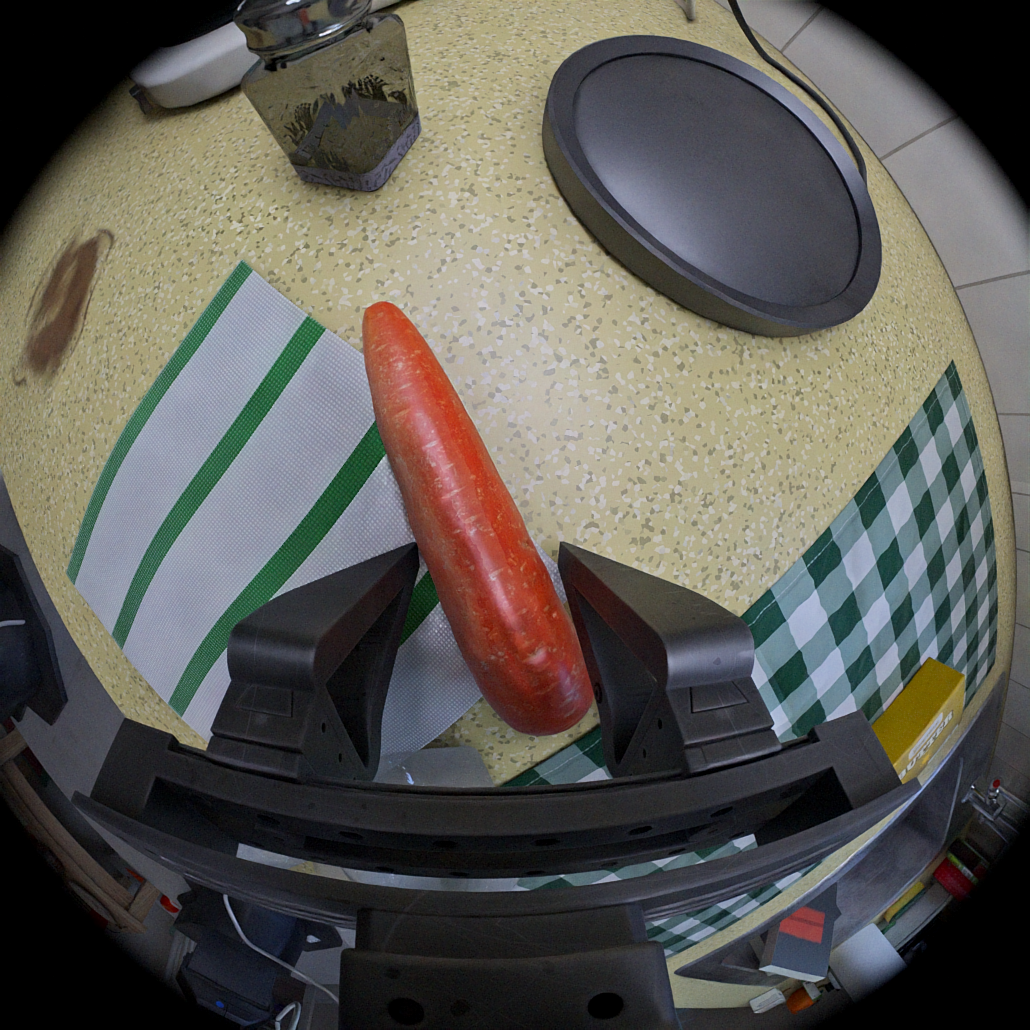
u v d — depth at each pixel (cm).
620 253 14.2
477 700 16.7
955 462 17.9
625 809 5.3
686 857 19.9
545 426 15.6
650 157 12.7
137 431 13.8
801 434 16.5
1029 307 10.2
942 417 17.3
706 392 15.9
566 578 13.8
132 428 13.7
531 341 15.1
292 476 14.9
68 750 23.4
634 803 5.4
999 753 25.9
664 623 7.9
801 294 14.0
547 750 17.6
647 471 16.1
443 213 14.0
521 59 12.7
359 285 14.2
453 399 12.8
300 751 5.7
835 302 14.1
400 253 14.1
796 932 32.5
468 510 12.2
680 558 16.8
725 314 14.3
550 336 15.1
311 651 6.7
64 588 14.3
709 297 13.5
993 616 20.9
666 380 15.7
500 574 12.3
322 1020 102.5
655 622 8.0
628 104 12.2
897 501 17.6
